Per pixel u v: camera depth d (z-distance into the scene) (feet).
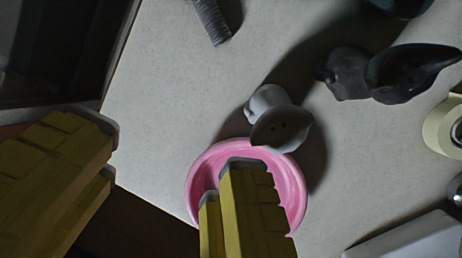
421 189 0.766
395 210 0.792
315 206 0.818
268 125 0.424
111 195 3.808
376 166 0.762
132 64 0.759
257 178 0.296
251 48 0.711
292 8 0.674
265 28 0.694
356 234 0.828
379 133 0.736
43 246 0.245
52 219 0.205
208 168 0.786
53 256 0.246
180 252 3.951
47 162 0.207
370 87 0.387
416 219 0.782
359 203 0.799
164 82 0.763
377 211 0.800
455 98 0.663
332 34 0.680
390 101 0.406
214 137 0.792
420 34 0.658
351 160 0.765
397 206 0.788
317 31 0.682
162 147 0.820
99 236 4.035
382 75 0.364
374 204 0.795
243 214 0.259
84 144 0.235
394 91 0.388
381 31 0.666
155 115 0.793
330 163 0.775
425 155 0.738
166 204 0.874
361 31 0.671
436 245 0.716
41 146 0.213
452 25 0.646
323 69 0.633
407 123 0.720
